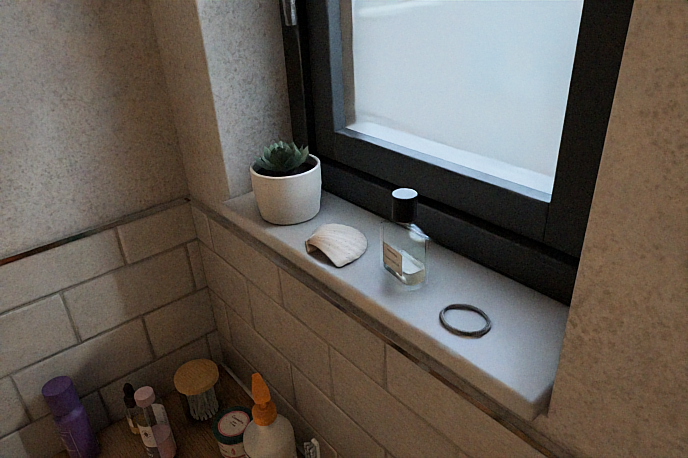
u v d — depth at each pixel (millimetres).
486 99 518
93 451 835
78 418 795
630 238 301
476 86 521
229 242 774
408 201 487
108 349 853
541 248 502
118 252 805
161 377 943
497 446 451
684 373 304
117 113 740
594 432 371
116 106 735
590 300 336
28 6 629
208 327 974
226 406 927
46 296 758
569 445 394
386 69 611
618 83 277
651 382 322
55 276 755
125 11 700
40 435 827
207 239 846
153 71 752
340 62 667
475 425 464
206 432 879
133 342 879
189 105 732
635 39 262
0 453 794
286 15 616
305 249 599
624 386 339
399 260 512
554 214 480
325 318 618
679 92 256
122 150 762
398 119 625
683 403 311
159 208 822
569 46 435
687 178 266
